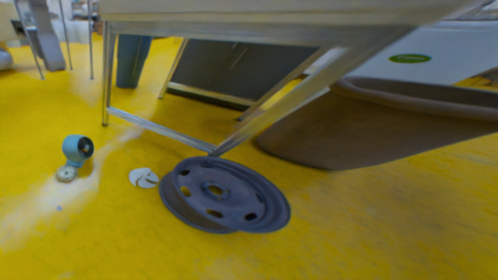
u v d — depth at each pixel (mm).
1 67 2147
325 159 805
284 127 862
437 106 501
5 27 1972
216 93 1260
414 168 893
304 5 325
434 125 548
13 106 1501
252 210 557
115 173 858
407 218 669
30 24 2091
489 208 705
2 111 1421
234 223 535
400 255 565
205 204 575
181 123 1267
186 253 568
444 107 496
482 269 534
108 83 888
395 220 662
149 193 761
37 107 1486
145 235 614
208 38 468
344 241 600
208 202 576
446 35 635
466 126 518
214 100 1508
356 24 306
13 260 550
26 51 3931
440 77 716
